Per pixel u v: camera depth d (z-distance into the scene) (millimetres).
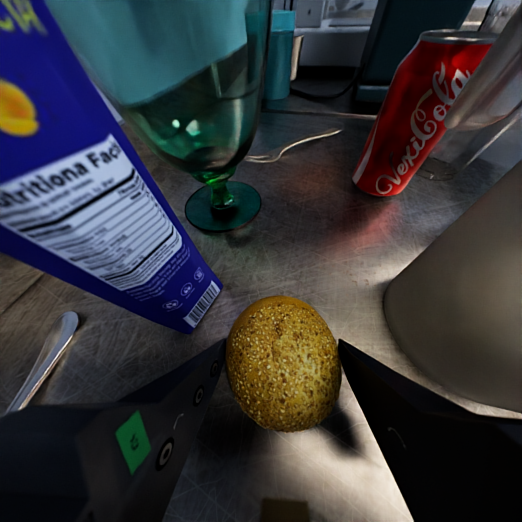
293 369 87
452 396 108
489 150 268
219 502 88
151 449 57
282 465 94
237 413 106
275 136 309
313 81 492
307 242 177
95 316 140
